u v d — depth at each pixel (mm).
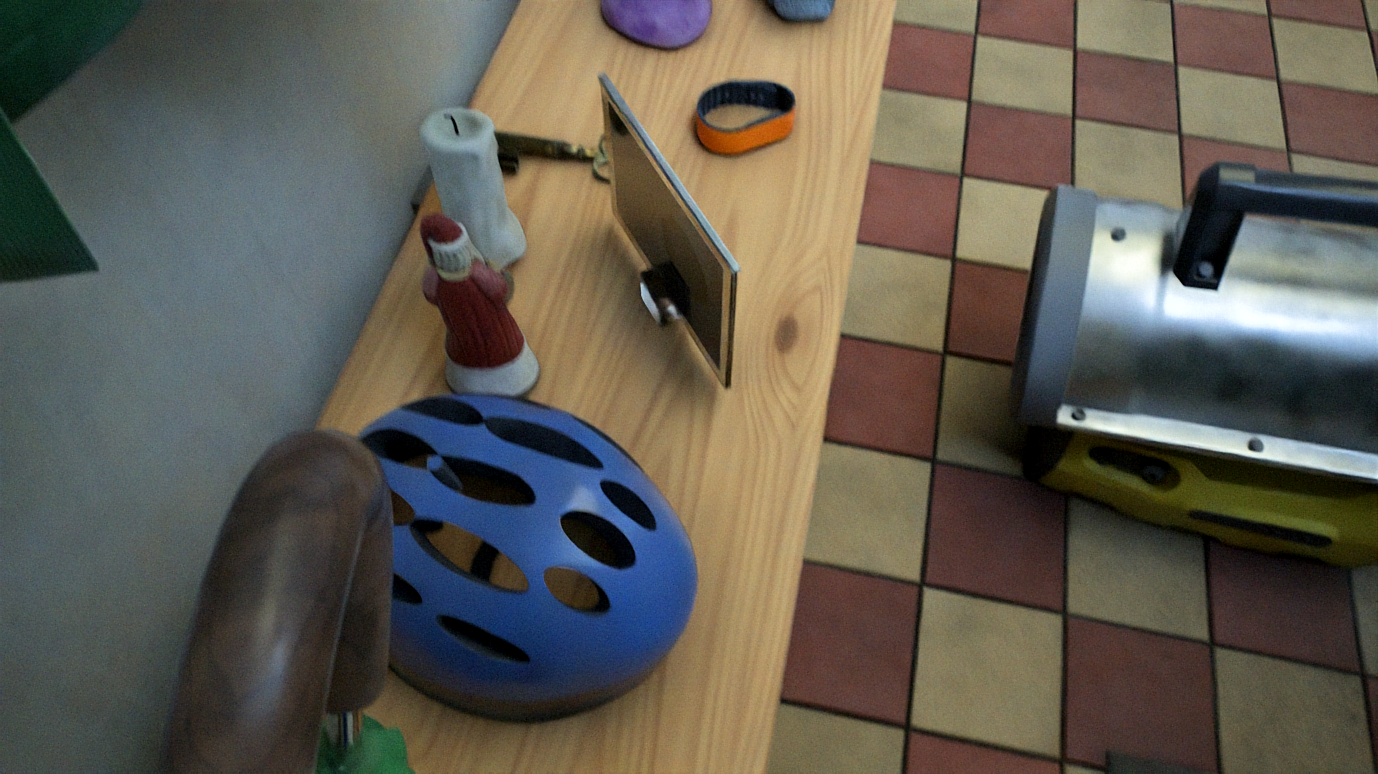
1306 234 910
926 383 1223
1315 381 872
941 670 1038
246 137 559
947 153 1430
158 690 572
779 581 598
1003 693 1027
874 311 1279
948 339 1259
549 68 831
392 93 723
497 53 839
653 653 514
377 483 211
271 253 605
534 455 514
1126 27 1583
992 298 1293
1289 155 1447
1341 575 1103
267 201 591
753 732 552
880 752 994
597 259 725
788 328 696
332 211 669
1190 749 1002
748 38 855
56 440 458
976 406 1207
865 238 1343
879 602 1076
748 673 569
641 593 500
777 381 673
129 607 532
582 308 701
